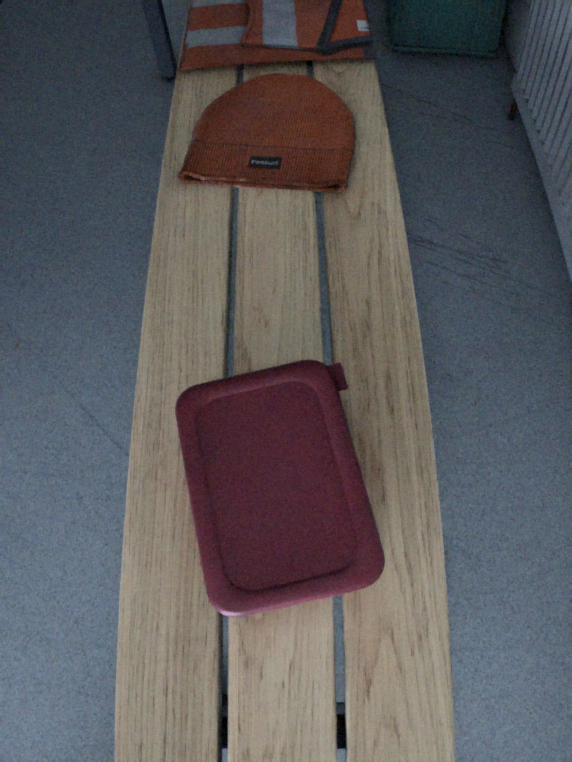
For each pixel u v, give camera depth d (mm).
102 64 1563
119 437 1083
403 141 1337
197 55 827
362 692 479
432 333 1123
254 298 646
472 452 1022
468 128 1346
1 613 963
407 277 643
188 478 490
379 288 640
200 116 758
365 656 491
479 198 1252
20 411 1121
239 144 732
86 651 930
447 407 1060
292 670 491
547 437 1022
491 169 1287
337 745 486
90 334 1179
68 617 955
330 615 508
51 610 961
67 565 992
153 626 514
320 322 628
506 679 863
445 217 1235
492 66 1448
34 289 1239
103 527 1016
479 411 1052
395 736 461
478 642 892
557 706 835
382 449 566
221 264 668
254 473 489
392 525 536
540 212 1228
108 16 1682
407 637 495
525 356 1089
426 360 1101
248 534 469
